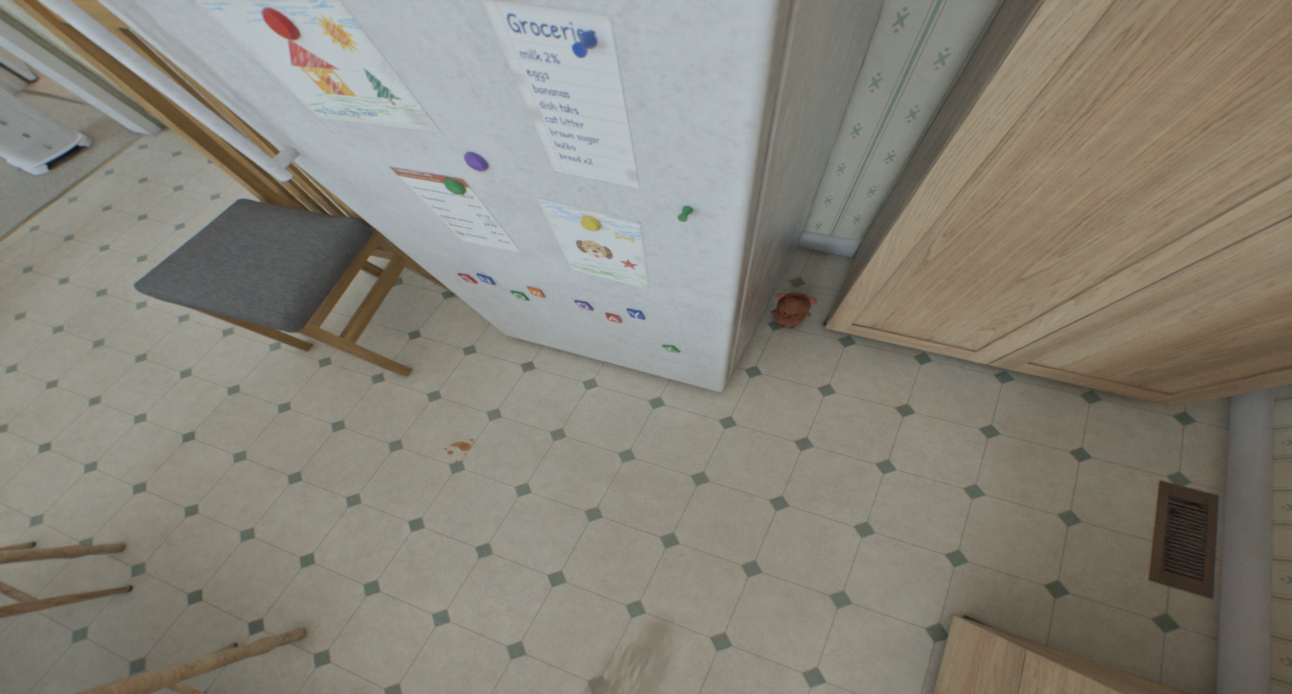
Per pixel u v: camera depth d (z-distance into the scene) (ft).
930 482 3.919
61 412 5.011
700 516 3.962
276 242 3.591
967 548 3.678
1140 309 2.725
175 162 6.764
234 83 1.812
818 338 4.602
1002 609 3.480
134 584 4.131
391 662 3.682
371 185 2.318
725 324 2.643
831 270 4.941
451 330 5.033
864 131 3.472
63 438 4.864
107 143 7.122
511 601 3.800
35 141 6.677
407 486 4.306
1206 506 3.644
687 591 3.719
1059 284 2.762
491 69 1.330
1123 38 1.527
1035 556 3.612
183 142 6.962
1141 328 2.920
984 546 3.673
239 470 4.527
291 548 4.149
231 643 3.847
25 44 5.748
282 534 4.212
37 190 6.761
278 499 4.361
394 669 3.659
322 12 1.318
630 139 1.428
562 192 1.839
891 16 2.682
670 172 1.522
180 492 4.480
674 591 3.727
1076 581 3.516
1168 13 1.432
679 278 2.257
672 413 4.392
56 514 4.493
